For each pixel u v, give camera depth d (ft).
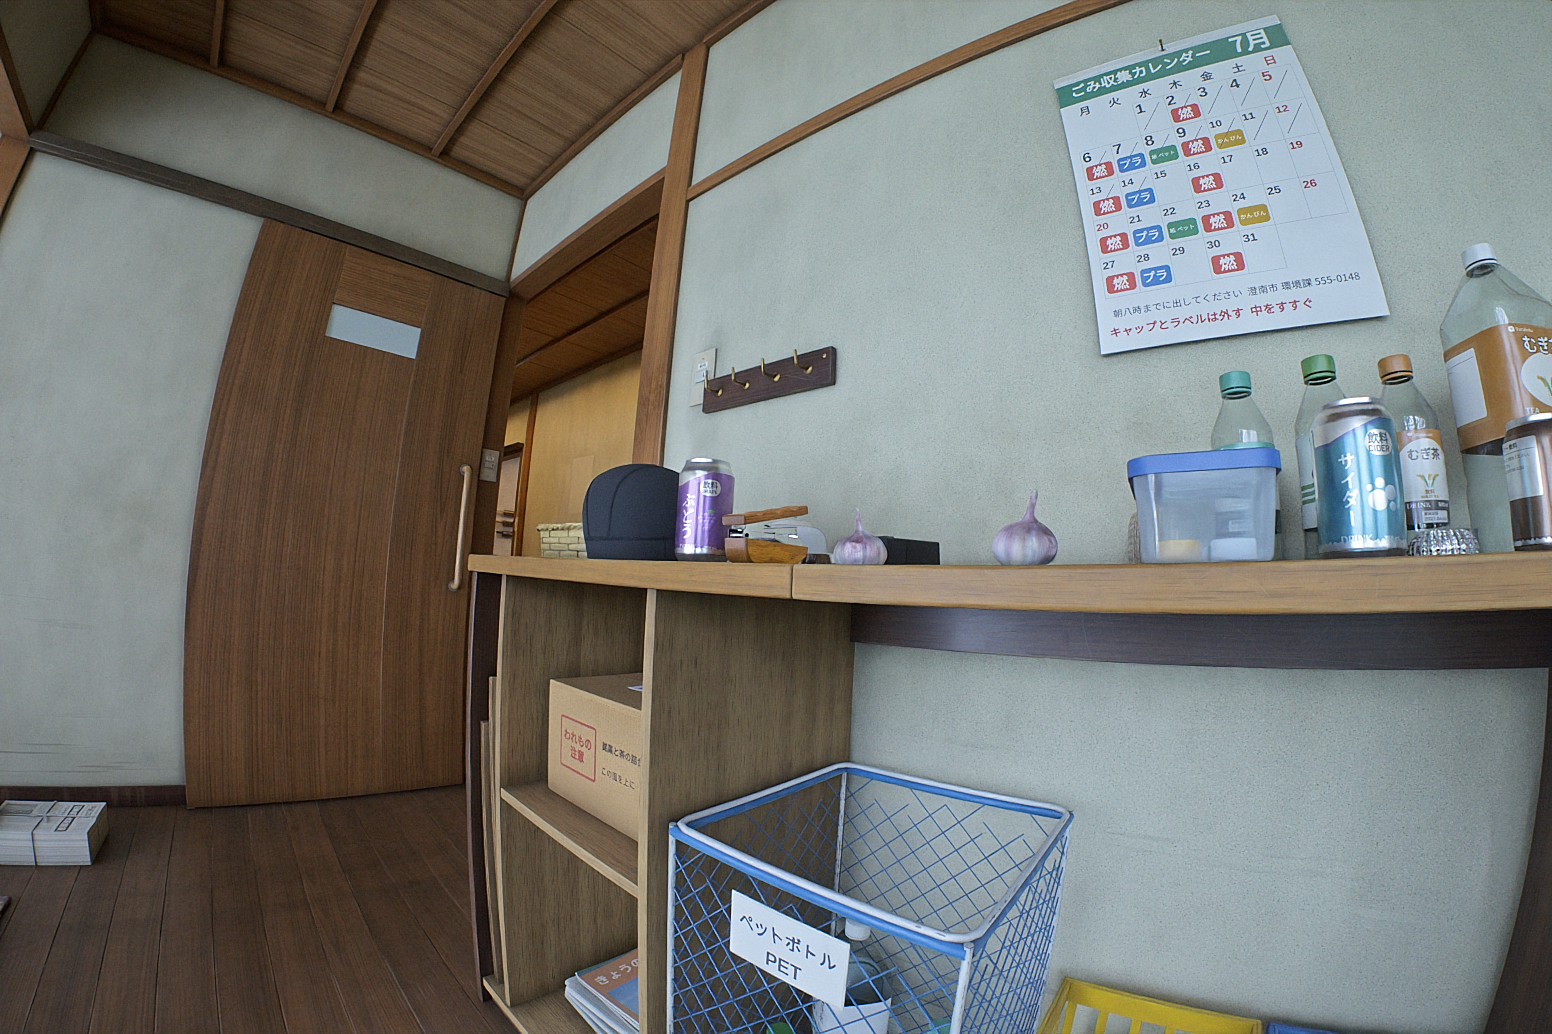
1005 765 2.493
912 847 2.724
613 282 10.632
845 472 3.349
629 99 5.875
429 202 6.658
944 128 3.141
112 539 3.937
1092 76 2.493
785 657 2.614
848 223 3.566
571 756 2.776
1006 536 1.486
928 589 1.310
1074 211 2.570
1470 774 1.207
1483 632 1.205
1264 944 1.572
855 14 3.774
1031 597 1.147
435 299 6.600
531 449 16.971
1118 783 2.138
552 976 2.859
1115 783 2.147
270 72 4.690
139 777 3.864
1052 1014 1.716
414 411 6.408
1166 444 2.211
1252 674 1.856
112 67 3.446
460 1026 2.544
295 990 2.409
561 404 16.039
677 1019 1.851
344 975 2.698
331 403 5.637
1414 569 0.666
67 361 3.567
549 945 2.883
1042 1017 2.085
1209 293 2.084
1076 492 2.464
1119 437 2.355
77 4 2.686
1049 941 1.971
